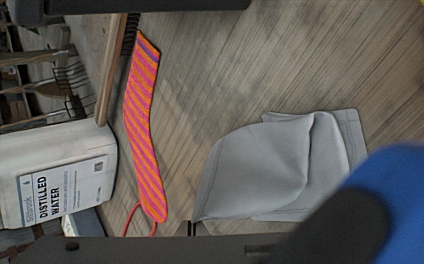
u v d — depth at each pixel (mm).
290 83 297
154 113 503
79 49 3204
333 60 261
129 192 627
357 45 243
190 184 451
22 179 526
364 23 237
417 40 209
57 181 574
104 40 2666
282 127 290
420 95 212
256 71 328
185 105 434
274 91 313
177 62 436
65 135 593
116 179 672
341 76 257
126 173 624
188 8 284
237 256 133
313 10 269
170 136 475
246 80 341
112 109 635
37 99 5301
